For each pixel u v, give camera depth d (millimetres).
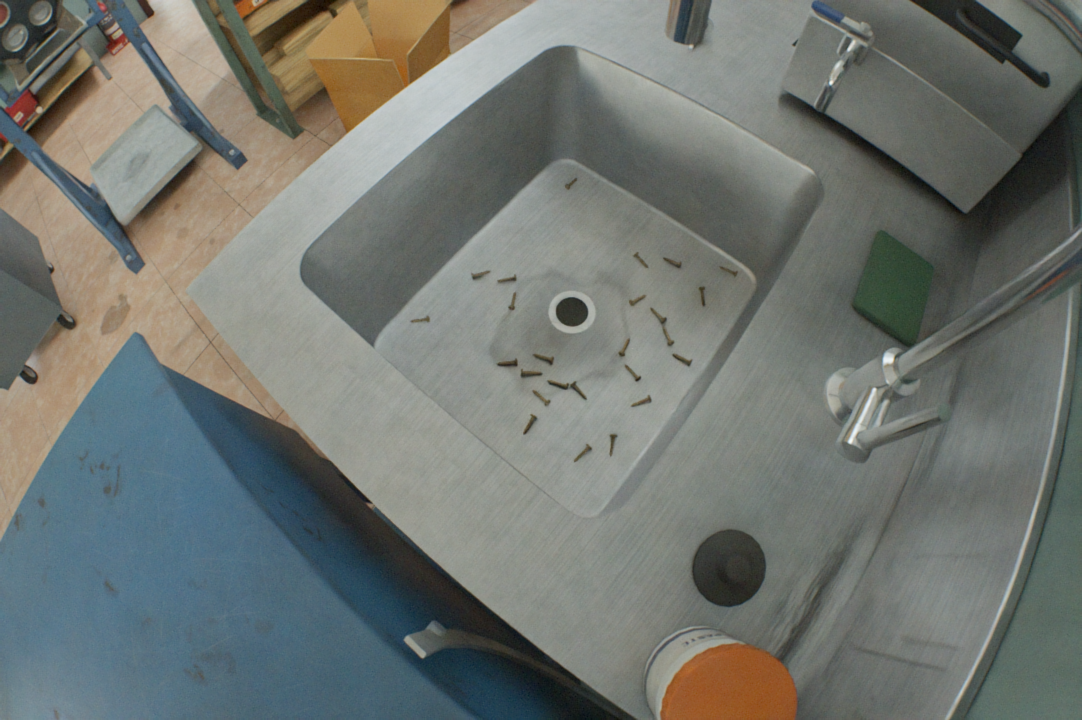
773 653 302
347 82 1259
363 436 371
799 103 497
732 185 558
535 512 347
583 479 567
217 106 1799
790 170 478
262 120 1725
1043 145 336
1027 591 163
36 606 242
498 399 604
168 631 246
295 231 445
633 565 332
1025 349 261
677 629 313
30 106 1742
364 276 538
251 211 1542
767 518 339
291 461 455
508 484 354
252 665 241
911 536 286
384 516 989
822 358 382
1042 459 193
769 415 367
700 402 372
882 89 399
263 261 434
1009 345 286
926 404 364
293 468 440
